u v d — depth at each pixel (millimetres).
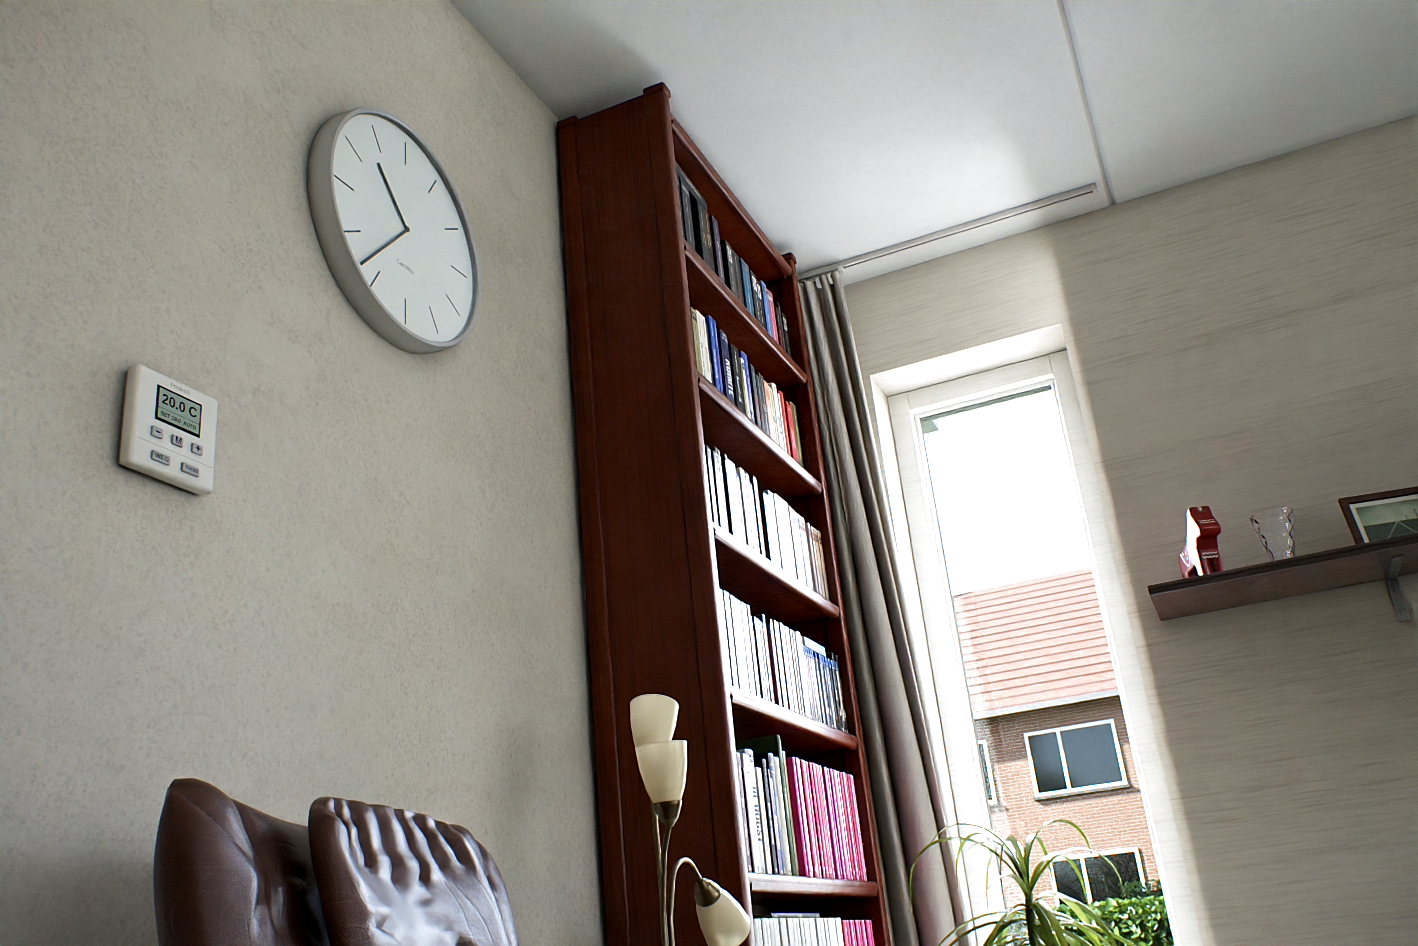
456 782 1820
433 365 2035
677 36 2554
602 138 2657
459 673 1894
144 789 1304
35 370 1302
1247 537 2905
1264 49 2767
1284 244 3083
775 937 2155
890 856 2826
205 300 1569
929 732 2901
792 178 3055
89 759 1251
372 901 1123
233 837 1050
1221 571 2633
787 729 2542
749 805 2207
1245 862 2698
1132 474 3061
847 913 2717
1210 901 2702
